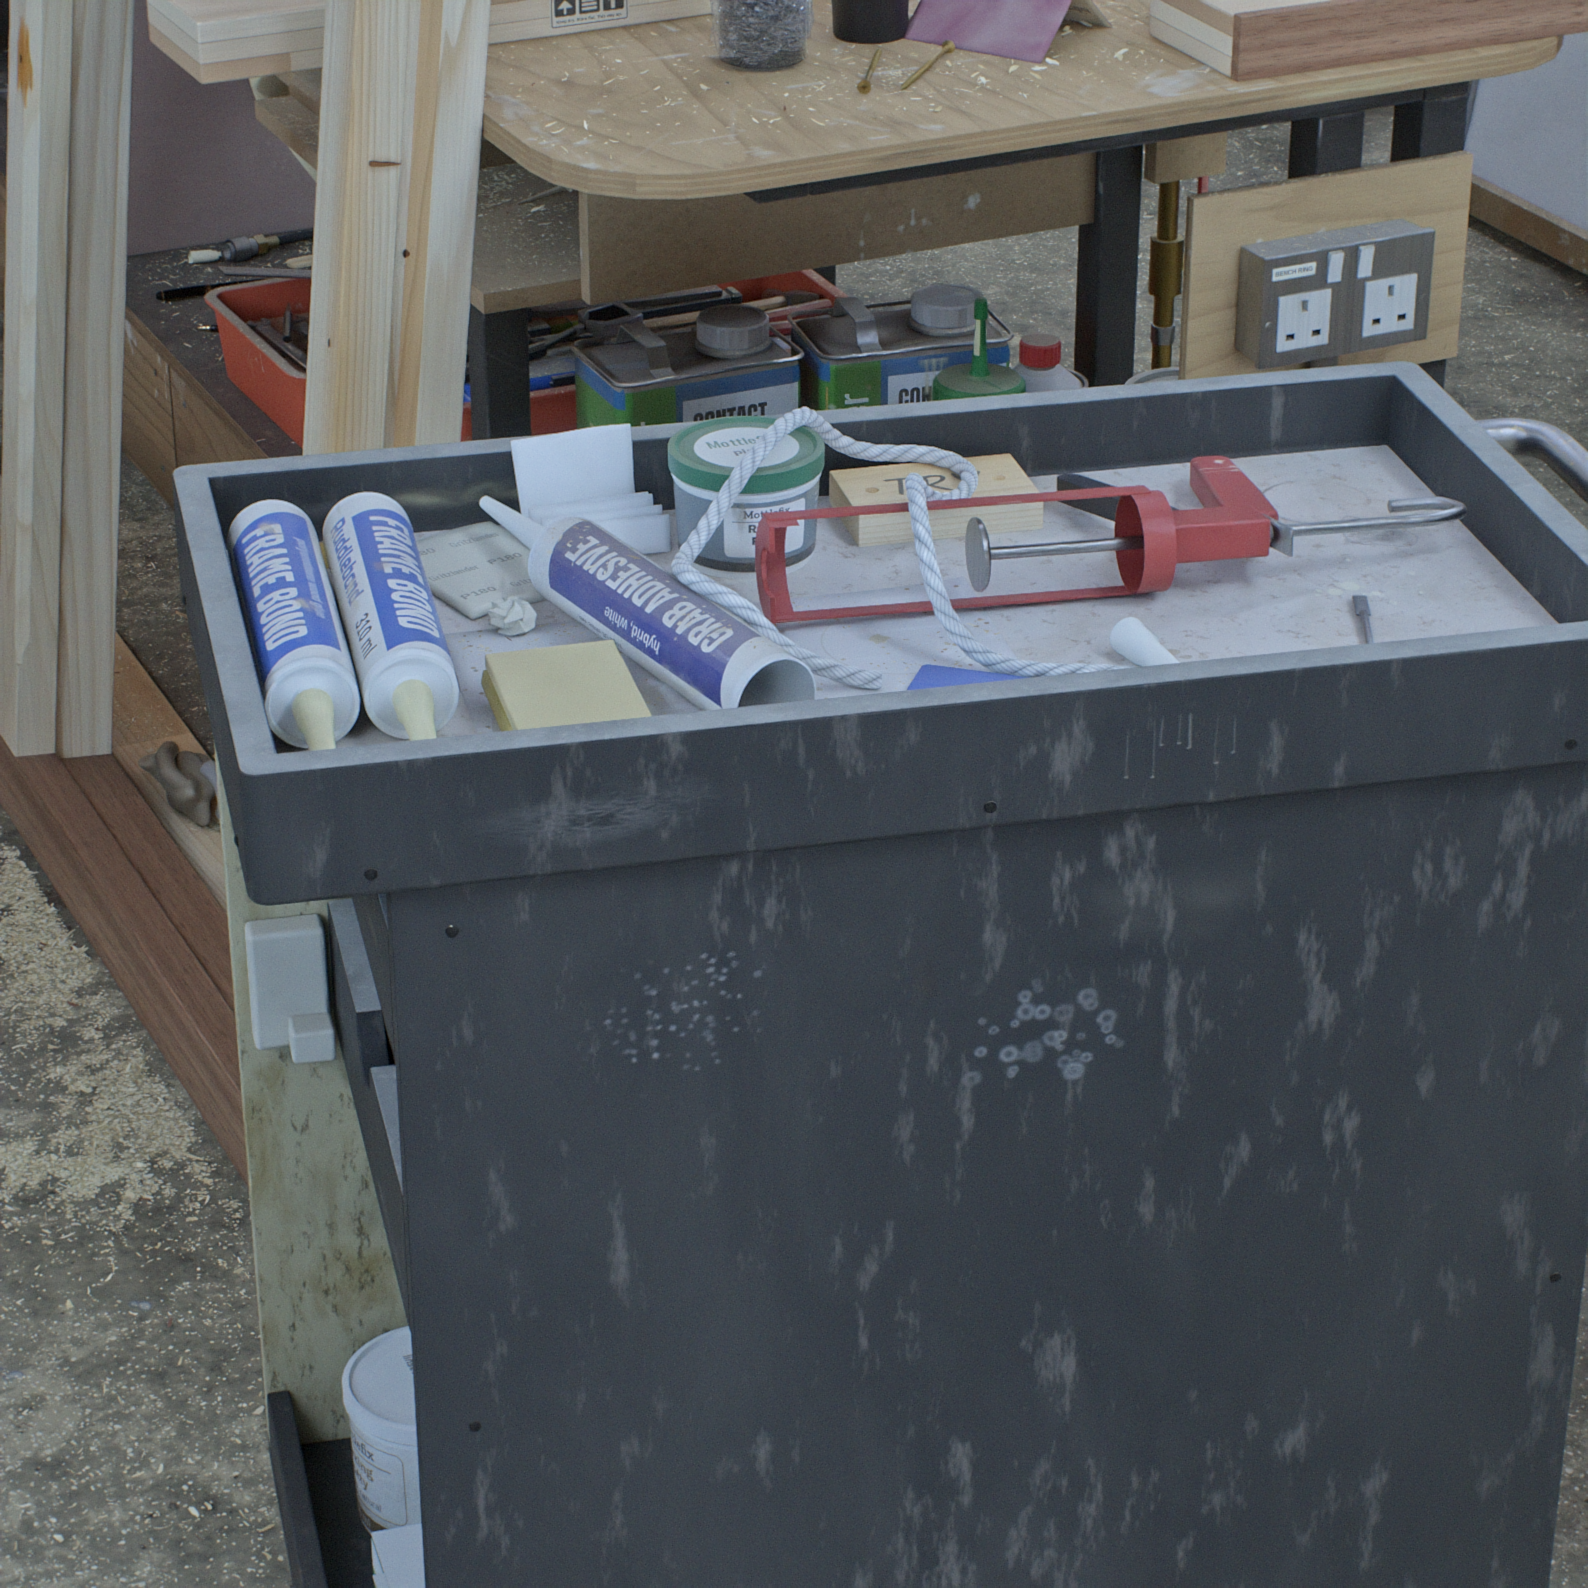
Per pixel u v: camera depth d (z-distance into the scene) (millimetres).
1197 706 1963
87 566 3497
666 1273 2061
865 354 3230
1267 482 2295
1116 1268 2128
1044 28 2733
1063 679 1953
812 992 2002
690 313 3664
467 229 2651
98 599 3515
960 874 1990
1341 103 2804
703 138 2571
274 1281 2428
